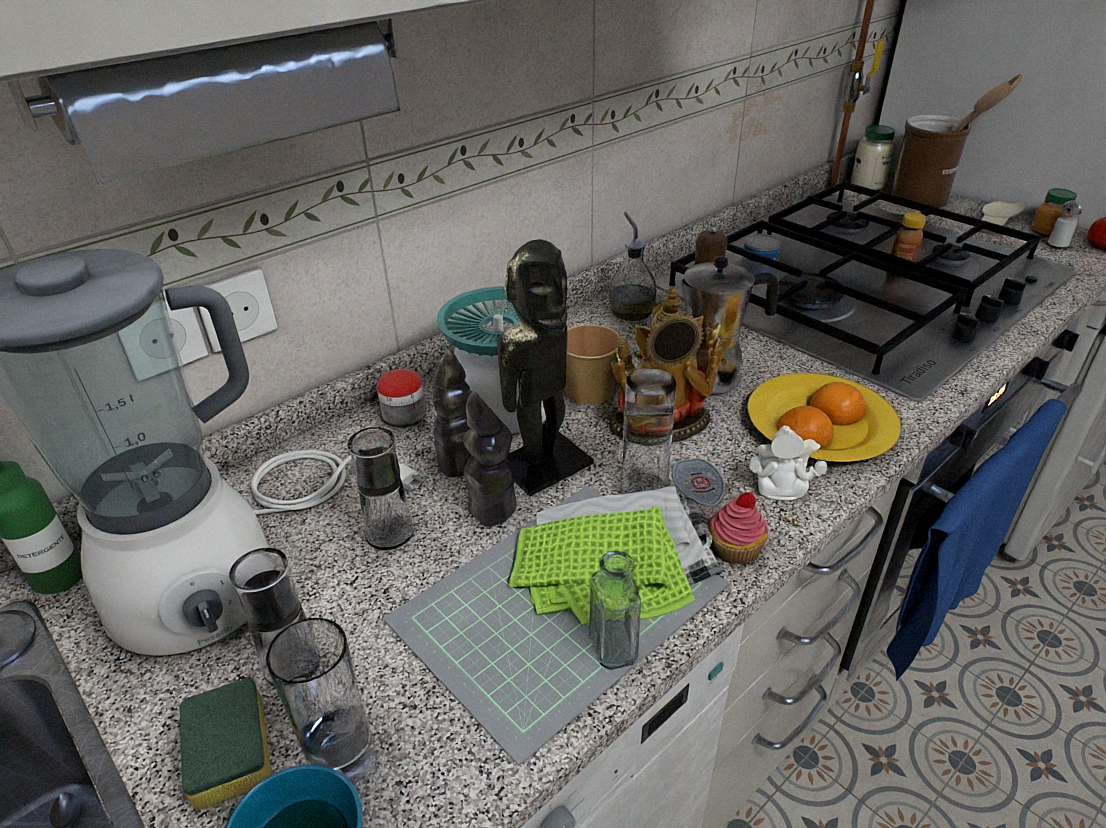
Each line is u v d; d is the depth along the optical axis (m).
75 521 0.911
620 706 0.733
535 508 0.950
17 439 0.846
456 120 1.048
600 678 0.755
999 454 1.286
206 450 0.987
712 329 1.009
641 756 0.893
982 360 1.194
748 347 1.236
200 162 0.850
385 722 0.724
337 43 0.719
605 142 1.258
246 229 0.917
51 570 0.837
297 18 0.537
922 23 1.644
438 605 0.830
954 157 1.601
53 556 0.831
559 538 0.863
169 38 0.490
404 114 0.992
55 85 0.592
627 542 0.839
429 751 0.701
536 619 0.813
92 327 0.587
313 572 0.873
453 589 0.847
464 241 1.148
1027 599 1.958
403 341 1.152
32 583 0.843
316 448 1.050
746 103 1.468
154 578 0.729
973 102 1.635
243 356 0.745
